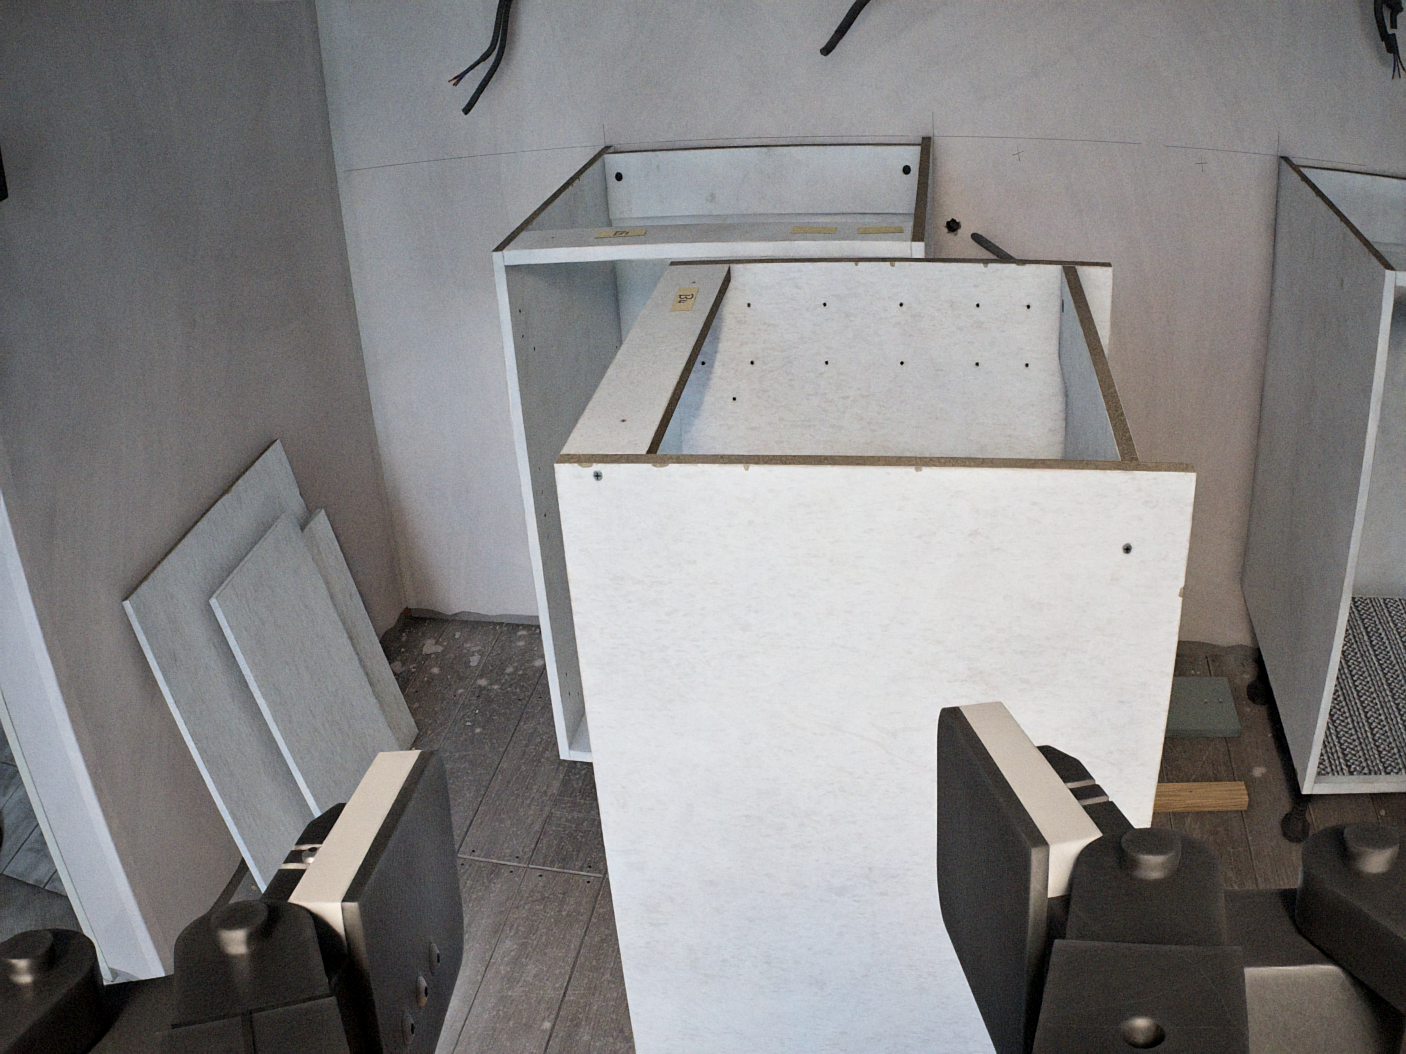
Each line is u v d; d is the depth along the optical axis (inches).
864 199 74.72
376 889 3.72
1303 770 63.30
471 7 77.33
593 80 77.92
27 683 56.42
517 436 64.91
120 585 61.47
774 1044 48.72
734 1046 49.23
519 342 63.47
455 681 92.58
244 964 3.03
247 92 71.74
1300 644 65.52
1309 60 65.95
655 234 59.99
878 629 39.24
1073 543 36.58
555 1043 62.92
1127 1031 2.17
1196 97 69.15
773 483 37.77
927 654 39.28
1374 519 75.30
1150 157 71.61
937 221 76.94
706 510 38.62
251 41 71.52
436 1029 4.34
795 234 57.91
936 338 54.31
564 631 72.26
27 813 80.92
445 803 4.90
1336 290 58.36
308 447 82.91
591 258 59.67
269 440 77.55
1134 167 72.17
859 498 37.41
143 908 62.78
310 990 2.91
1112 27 68.73
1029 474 35.93
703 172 76.29
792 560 38.78
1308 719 62.97
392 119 82.01
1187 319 75.45
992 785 4.03
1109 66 69.85
